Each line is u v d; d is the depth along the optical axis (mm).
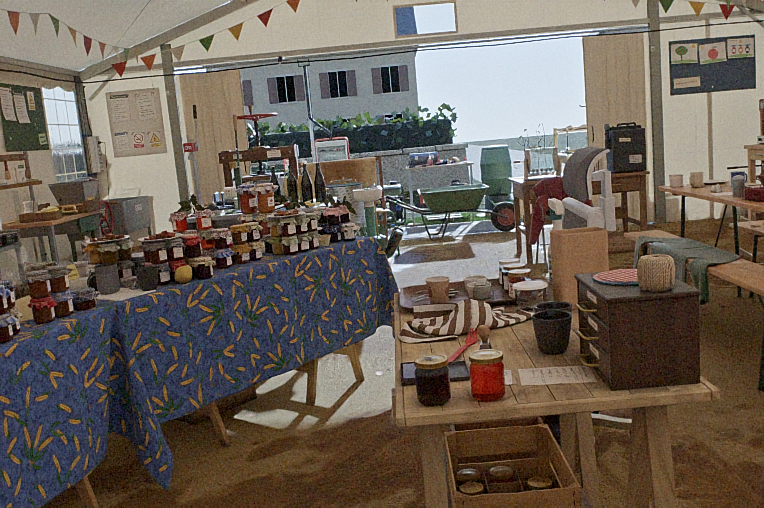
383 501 2627
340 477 2846
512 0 8185
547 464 2149
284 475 2906
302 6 8224
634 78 8270
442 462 1537
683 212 4853
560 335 1631
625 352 1388
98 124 8461
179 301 2909
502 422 2468
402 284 6411
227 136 8451
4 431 2149
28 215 5972
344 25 8249
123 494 2859
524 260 7011
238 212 5355
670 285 1380
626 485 2576
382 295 3959
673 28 8098
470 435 2162
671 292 1369
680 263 4103
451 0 8191
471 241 8484
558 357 1631
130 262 3206
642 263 1389
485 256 7420
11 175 6742
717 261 3854
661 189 5000
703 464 2672
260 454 3127
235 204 5698
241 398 3756
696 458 2724
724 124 8380
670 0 7947
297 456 3074
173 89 8330
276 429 3389
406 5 8201
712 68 8257
